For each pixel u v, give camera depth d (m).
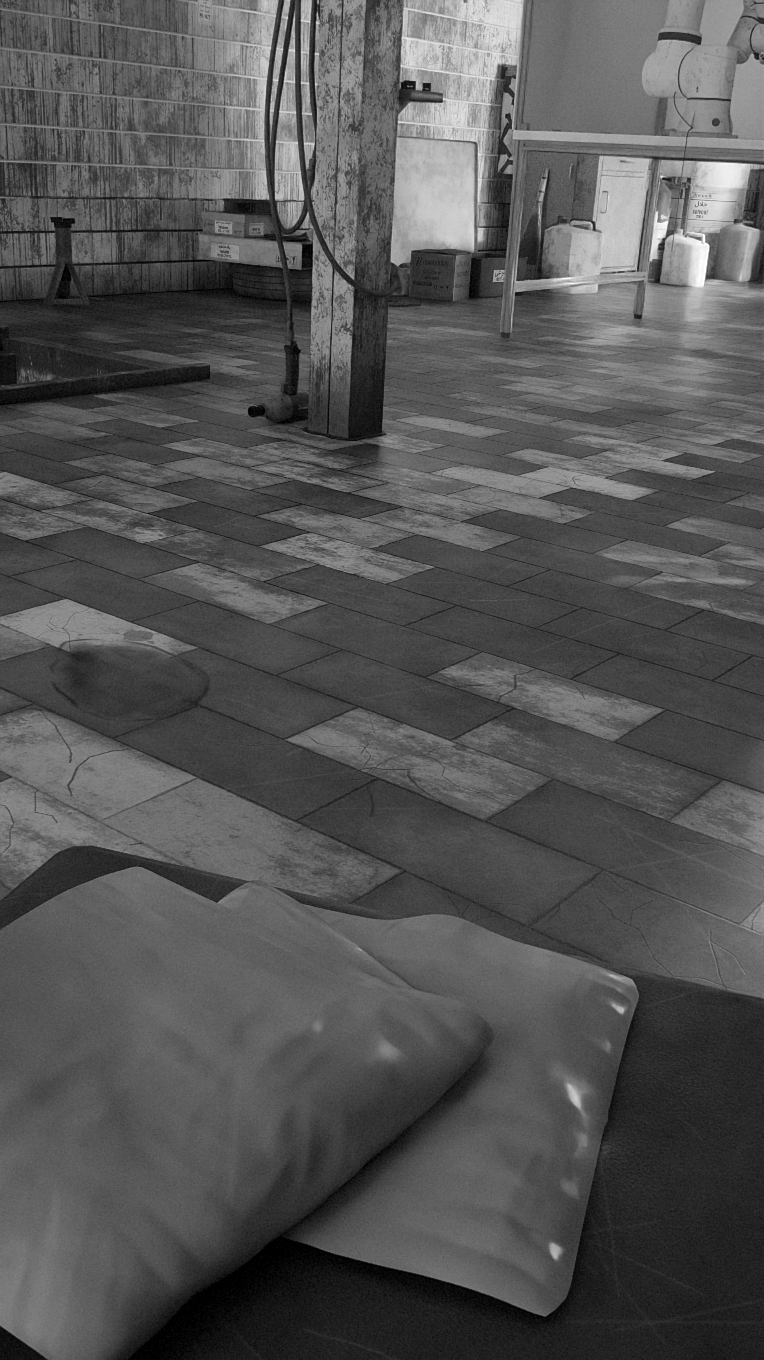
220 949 0.354
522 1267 0.301
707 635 2.015
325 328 3.203
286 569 2.220
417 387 4.051
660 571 2.325
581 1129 0.342
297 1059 0.326
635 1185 0.336
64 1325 0.268
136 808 1.396
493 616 2.047
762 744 1.639
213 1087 0.315
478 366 4.532
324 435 3.276
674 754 1.597
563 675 1.825
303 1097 0.319
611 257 8.001
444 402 3.826
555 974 0.400
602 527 2.589
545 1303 0.295
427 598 2.114
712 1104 0.367
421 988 0.393
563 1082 0.355
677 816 1.444
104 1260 0.277
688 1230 0.323
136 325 5.070
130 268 6.039
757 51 4.885
